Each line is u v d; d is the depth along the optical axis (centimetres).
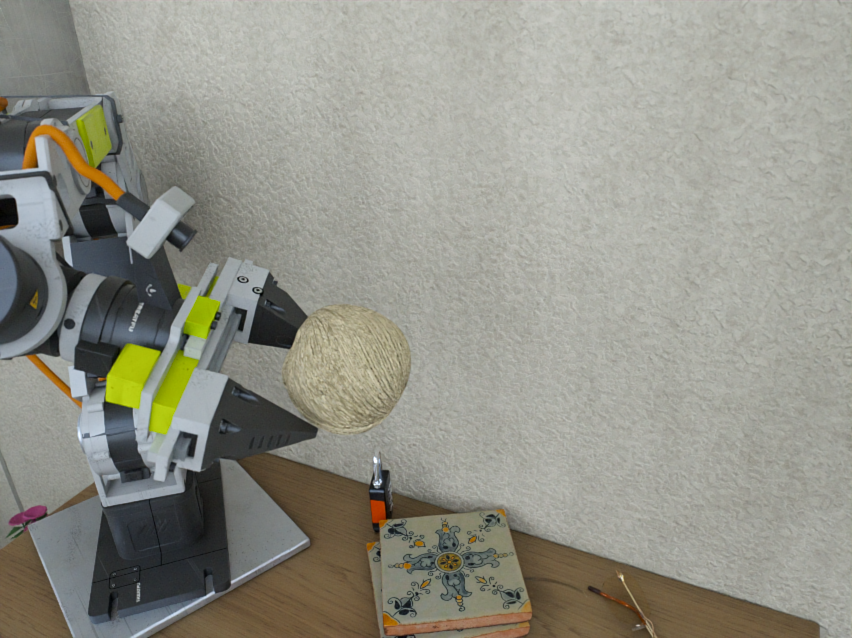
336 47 58.4
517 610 58.8
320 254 68.8
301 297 72.5
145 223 39.3
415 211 61.6
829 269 48.0
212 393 39.1
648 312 55.5
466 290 62.7
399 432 74.2
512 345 62.9
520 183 55.9
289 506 76.7
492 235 59.1
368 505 76.3
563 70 50.7
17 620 63.7
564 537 69.7
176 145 71.7
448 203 59.8
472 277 61.8
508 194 56.8
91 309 40.6
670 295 54.1
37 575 68.7
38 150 38.2
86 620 62.1
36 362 66.1
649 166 50.7
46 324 37.8
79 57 72.4
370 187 62.8
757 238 49.3
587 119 51.4
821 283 48.6
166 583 64.5
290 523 72.6
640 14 46.8
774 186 47.4
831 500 55.0
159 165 74.0
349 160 62.6
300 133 63.8
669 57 47.1
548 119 52.7
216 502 74.6
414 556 65.1
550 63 50.9
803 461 54.7
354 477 80.7
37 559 70.7
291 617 63.0
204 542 69.2
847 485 53.8
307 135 63.6
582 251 55.9
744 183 48.2
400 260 64.6
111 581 64.9
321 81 60.5
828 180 45.7
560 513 68.6
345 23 57.1
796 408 53.2
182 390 39.7
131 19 67.4
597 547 68.2
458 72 54.4
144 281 41.3
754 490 57.7
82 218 63.1
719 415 56.4
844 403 51.3
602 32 48.4
